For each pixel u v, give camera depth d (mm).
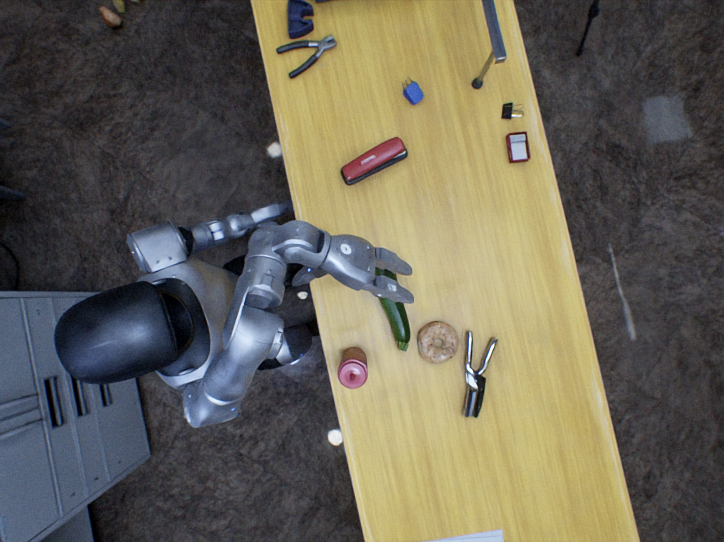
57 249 1750
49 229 1753
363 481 827
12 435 1067
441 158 851
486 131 853
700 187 1754
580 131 1764
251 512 1707
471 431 830
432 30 861
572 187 1755
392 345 837
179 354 505
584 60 1776
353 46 860
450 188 848
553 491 825
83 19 1787
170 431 1720
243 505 1708
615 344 1730
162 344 442
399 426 831
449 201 847
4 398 1067
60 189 1759
